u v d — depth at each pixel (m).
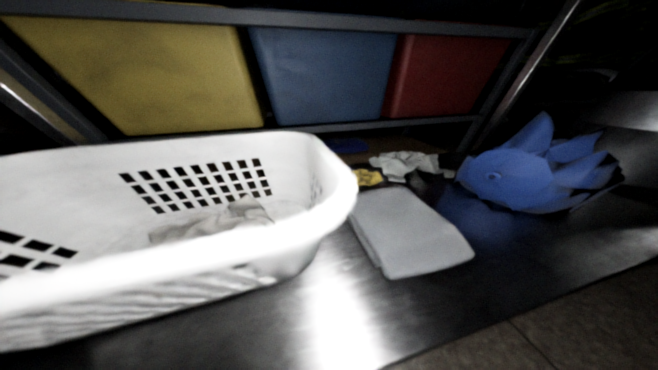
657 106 0.480
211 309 0.278
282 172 0.471
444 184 0.605
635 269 0.490
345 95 0.638
